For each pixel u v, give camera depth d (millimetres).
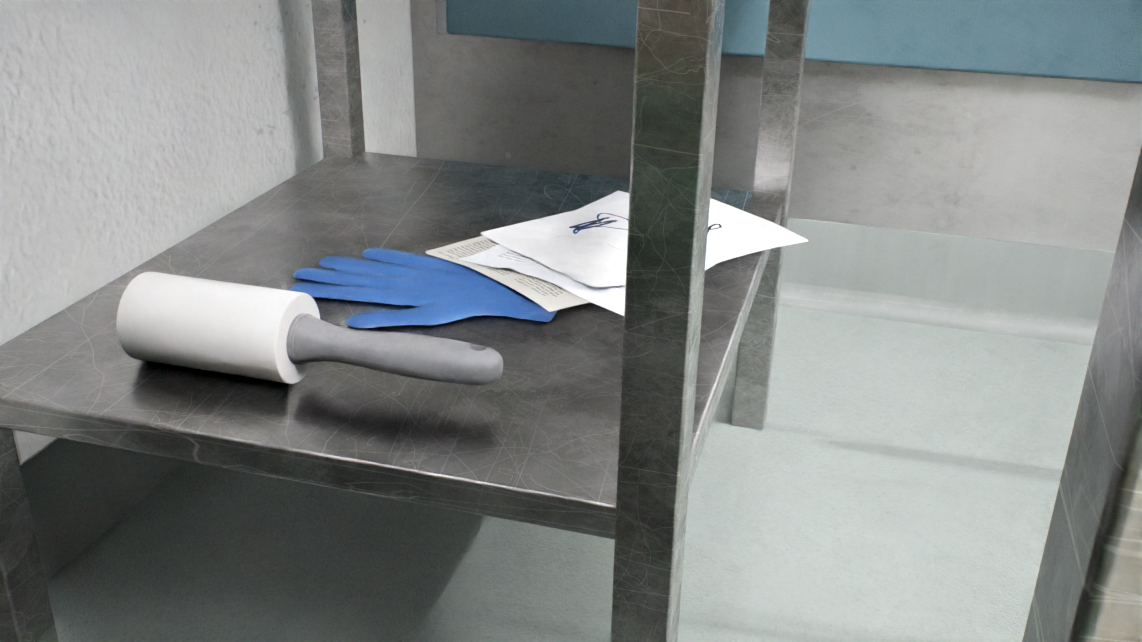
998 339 1221
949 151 1192
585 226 875
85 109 793
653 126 447
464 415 608
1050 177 1174
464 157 1351
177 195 910
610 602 807
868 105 1195
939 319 1257
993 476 970
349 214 898
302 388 632
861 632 784
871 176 1225
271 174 1047
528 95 1297
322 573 832
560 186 973
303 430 591
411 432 591
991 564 857
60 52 762
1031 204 1190
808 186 1249
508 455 571
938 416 1064
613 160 1300
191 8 896
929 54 1138
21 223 748
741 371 1014
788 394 1098
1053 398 1100
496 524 892
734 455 993
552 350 682
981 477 968
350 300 744
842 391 1105
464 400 623
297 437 584
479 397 626
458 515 902
